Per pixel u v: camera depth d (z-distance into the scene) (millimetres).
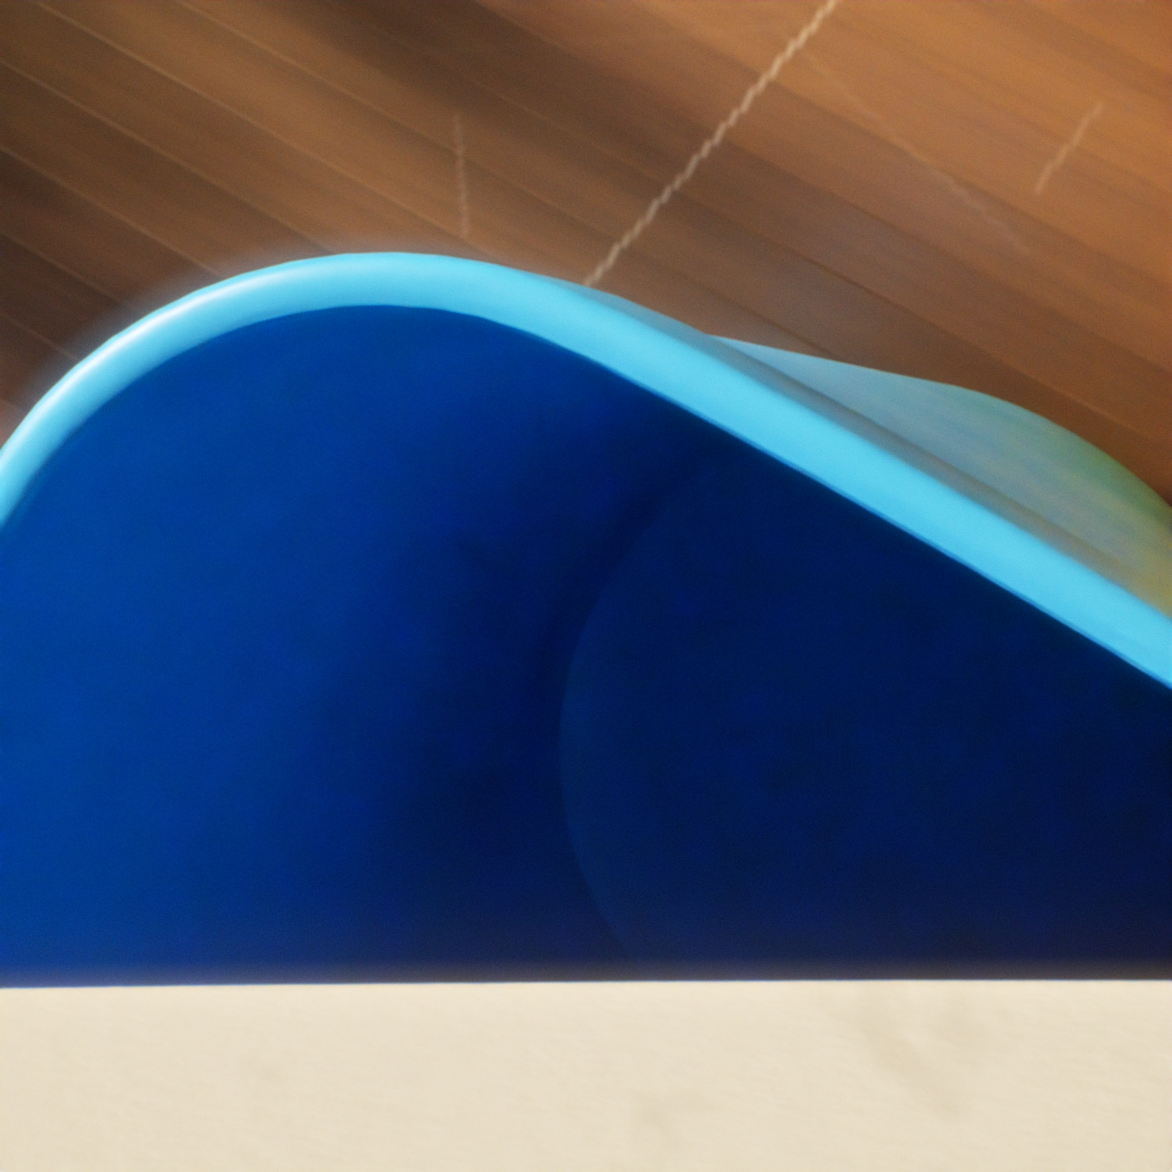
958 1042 59
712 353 107
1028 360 202
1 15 214
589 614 207
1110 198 199
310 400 126
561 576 198
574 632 207
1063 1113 55
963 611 202
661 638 207
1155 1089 56
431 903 190
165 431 117
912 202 202
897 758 204
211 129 212
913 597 203
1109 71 198
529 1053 58
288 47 210
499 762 201
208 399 117
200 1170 52
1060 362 202
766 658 206
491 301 106
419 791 188
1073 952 204
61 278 216
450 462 155
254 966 168
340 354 120
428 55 208
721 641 206
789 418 105
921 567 202
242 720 152
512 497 172
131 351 109
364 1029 60
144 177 214
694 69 204
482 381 139
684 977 210
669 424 181
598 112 206
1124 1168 52
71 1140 54
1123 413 201
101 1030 60
